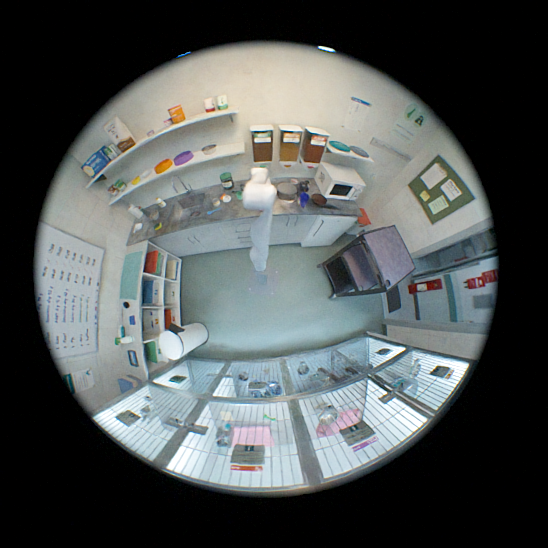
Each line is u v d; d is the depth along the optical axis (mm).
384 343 1014
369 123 482
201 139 682
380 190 1296
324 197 1114
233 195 1177
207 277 1874
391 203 1224
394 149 620
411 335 979
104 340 589
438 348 533
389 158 759
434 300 1172
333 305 1739
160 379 782
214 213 1116
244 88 340
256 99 432
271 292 1796
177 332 1063
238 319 1708
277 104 476
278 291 1812
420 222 845
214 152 749
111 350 626
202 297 1791
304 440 272
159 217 1145
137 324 847
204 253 1982
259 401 635
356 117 471
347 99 346
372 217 1698
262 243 581
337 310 1716
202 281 1857
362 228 1819
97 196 556
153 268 1245
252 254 734
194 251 1736
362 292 1059
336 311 1713
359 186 936
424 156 468
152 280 1243
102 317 645
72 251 379
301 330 1656
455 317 687
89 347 397
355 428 251
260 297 1791
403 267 806
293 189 1156
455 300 741
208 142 729
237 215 1100
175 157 713
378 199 1450
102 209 660
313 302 1760
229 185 1130
